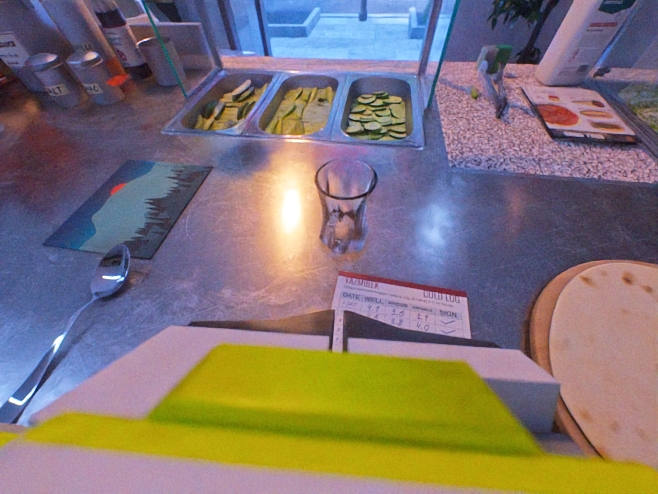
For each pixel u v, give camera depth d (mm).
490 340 261
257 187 412
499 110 513
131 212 385
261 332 57
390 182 410
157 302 298
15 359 264
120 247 318
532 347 249
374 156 452
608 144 454
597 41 519
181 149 484
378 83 661
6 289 314
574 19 513
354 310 277
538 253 322
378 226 356
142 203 395
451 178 411
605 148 448
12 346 272
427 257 324
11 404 237
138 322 284
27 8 568
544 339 247
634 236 333
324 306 289
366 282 296
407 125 563
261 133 507
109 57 661
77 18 585
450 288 297
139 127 538
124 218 377
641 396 213
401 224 357
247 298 297
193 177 429
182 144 494
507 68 662
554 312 258
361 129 556
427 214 367
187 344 50
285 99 657
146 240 351
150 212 383
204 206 390
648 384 218
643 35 1398
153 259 334
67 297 305
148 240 351
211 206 390
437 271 311
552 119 486
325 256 329
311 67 702
